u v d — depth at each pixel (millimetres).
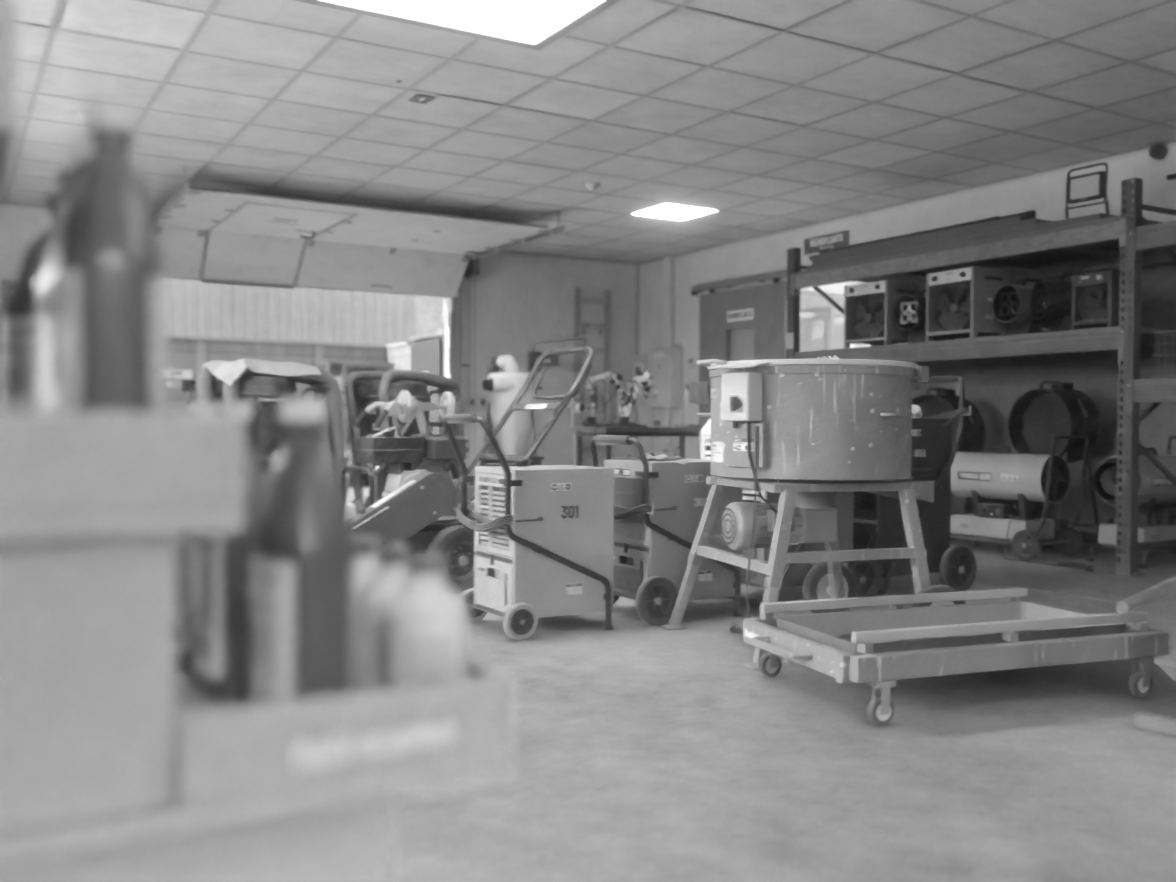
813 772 2573
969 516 7141
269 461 5946
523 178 8335
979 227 6965
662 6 4898
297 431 921
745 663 3712
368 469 5127
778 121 6727
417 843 2123
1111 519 6641
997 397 8349
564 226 9527
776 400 3830
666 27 5151
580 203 9259
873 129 6900
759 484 3946
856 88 6066
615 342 12541
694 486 4585
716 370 4053
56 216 1175
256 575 927
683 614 4380
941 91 6111
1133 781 2522
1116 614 3322
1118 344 6090
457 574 5227
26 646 769
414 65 5721
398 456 5251
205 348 18286
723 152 7509
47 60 5681
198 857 831
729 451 3931
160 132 7079
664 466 4508
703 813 2297
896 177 8225
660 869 2006
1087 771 2593
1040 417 7352
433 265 11039
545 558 4226
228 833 842
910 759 2679
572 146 7363
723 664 3731
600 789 2444
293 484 897
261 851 855
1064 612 3636
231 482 823
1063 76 5839
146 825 793
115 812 801
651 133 7031
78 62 5705
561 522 4260
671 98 6276
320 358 19287
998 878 1975
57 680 779
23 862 752
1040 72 5771
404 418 5865
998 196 8346
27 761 770
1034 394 7480
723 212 9623
